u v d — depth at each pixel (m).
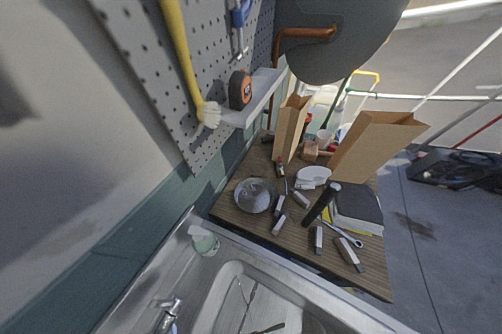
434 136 1.674
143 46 0.201
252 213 0.546
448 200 1.499
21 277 0.200
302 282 0.405
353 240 0.480
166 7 0.197
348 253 0.433
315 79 0.658
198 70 0.286
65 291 0.241
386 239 1.293
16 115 0.158
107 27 0.172
